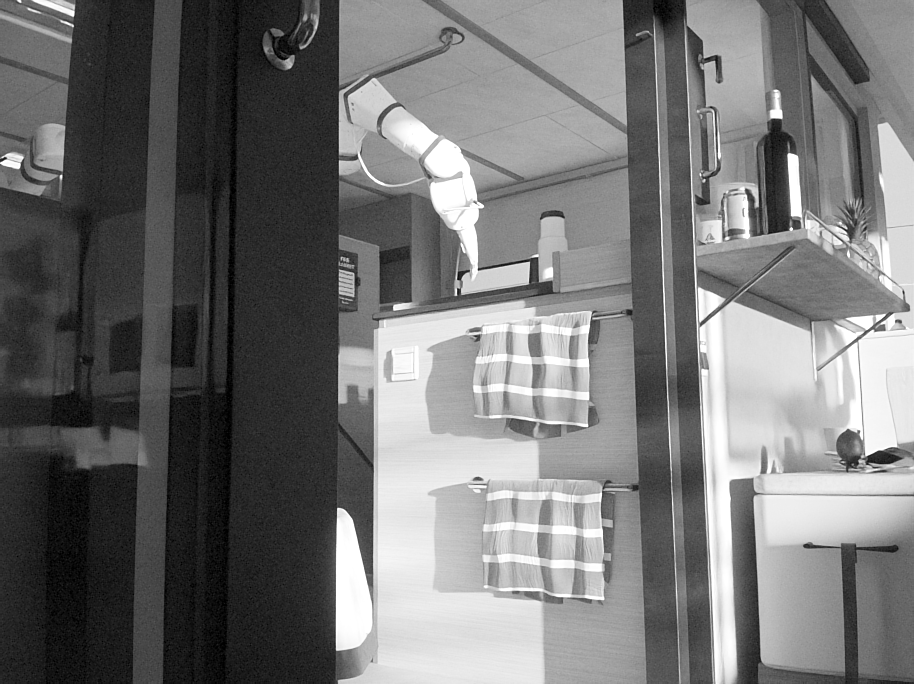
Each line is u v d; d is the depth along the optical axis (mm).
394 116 2021
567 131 3921
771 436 2118
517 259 4605
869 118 3470
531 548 1820
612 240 4266
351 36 3030
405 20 2931
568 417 1798
